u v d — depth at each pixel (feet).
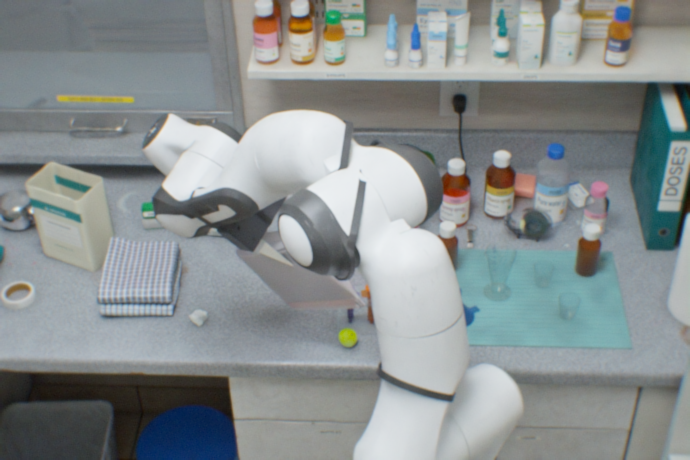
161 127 5.446
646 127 7.316
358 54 7.008
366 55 6.996
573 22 6.613
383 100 7.750
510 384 4.683
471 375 4.682
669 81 6.756
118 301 6.772
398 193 4.267
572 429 6.898
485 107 7.737
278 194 4.728
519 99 7.677
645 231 7.274
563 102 7.672
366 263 4.206
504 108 7.733
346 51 7.042
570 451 7.034
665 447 6.736
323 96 7.758
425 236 4.196
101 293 6.768
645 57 6.878
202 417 8.903
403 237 4.187
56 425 8.951
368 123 7.886
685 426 6.524
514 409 4.659
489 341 6.629
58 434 9.012
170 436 8.757
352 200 4.182
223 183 4.798
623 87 7.563
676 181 6.870
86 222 6.980
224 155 5.288
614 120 7.744
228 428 8.805
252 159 4.628
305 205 4.151
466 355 4.371
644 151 7.362
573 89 7.598
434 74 6.822
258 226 5.872
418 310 4.153
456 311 4.247
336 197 4.179
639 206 7.486
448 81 7.597
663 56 6.881
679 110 6.864
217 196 4.820
